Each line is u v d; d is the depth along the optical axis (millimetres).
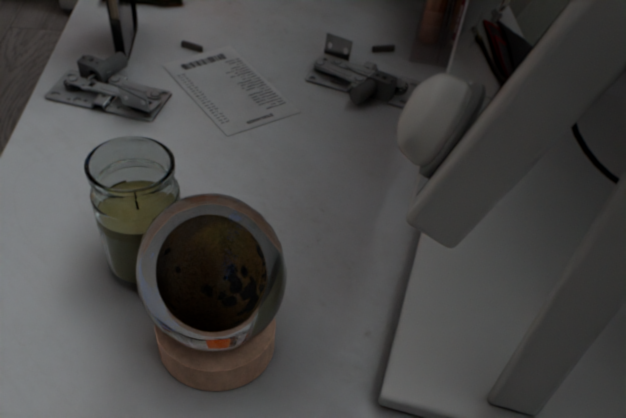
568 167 440
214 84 505
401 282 387
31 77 1480
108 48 531
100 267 384
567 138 460
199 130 469
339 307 373
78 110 477
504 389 306
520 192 422
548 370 286
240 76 513
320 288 381
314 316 368
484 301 363
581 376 334
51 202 416
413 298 362
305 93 504
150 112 477
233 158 451
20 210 410
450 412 318
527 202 416
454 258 382
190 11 574
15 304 364
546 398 302
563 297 249
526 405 311
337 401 334
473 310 358
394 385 326
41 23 1626
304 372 344
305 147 462
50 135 458
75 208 413
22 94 1438
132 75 508
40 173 433
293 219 416
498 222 403
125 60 499
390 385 326
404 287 385
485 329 350
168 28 554
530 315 358
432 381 328
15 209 410
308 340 357
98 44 534
